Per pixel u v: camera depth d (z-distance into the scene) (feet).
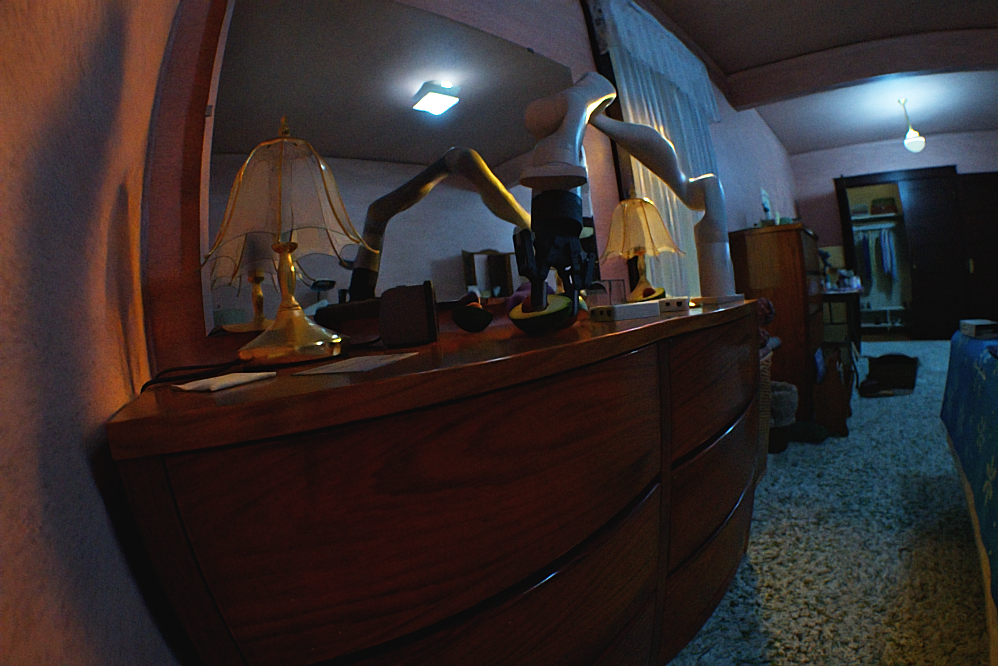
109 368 0.895
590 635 1.481
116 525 0.630
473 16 3.240
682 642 2.307
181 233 1.842
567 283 1.927
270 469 0.807
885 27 4.763
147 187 1.656
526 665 1.231
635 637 1.811
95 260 0.805
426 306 1.952
